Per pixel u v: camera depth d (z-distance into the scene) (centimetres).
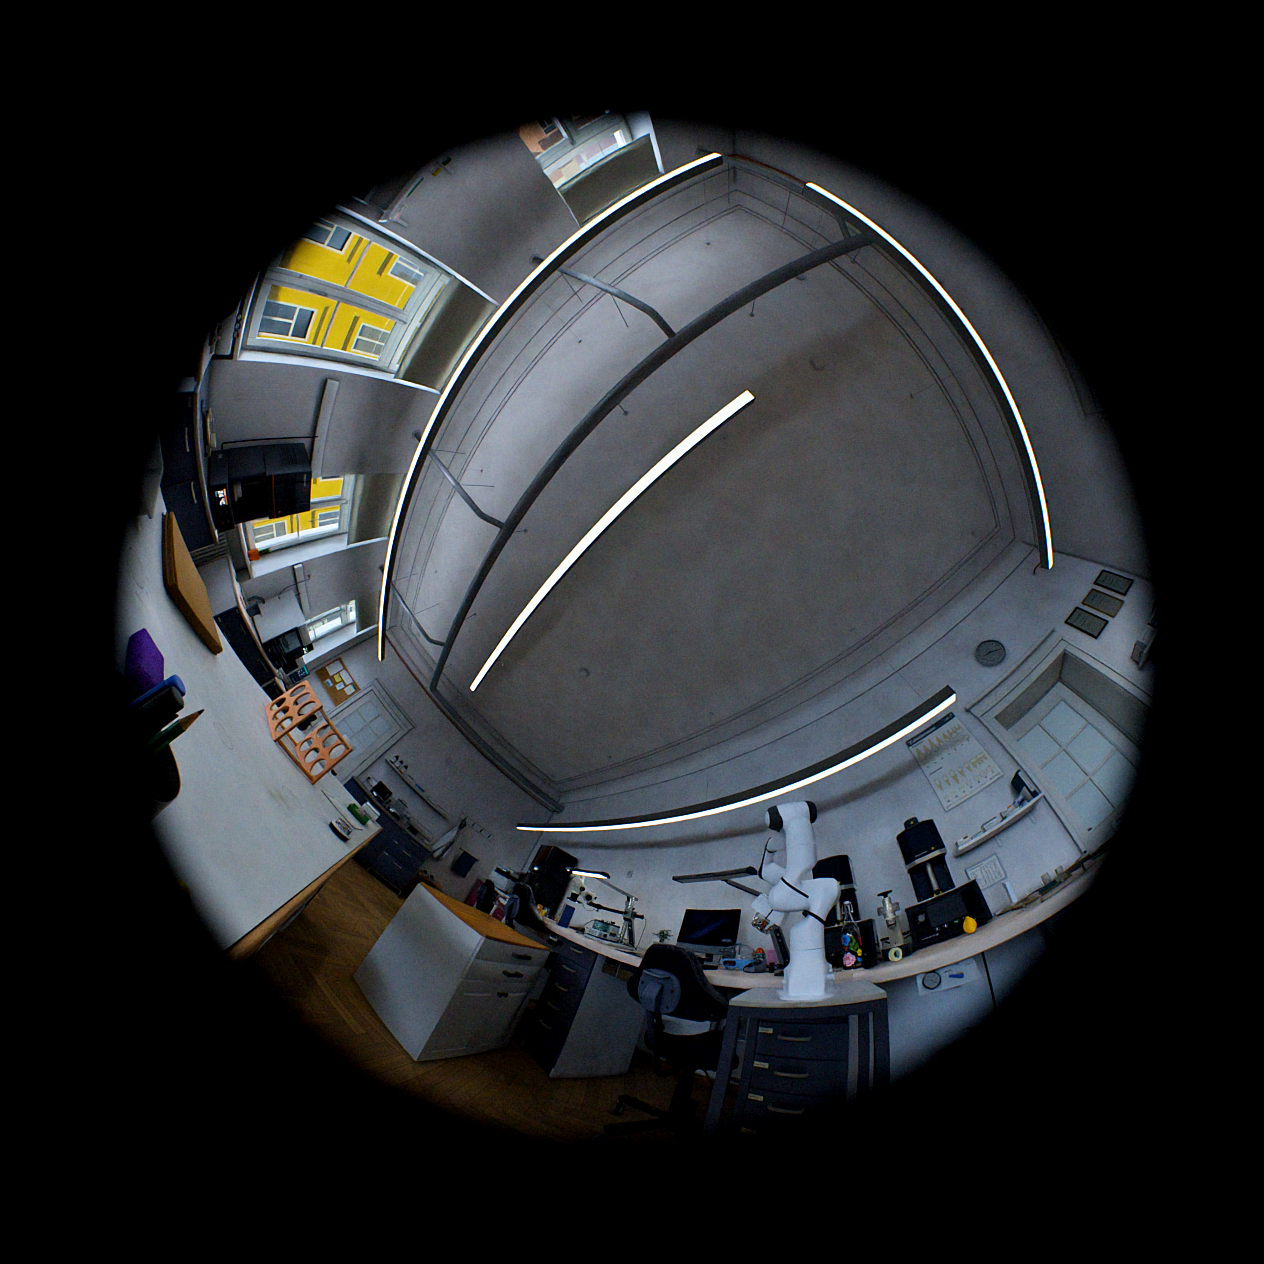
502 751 453.4
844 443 133.0
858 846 102.7
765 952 78.8
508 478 220.6
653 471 142.2
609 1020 44.7
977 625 114.3
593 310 122.4
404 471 190.1
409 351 84.7
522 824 338.3
